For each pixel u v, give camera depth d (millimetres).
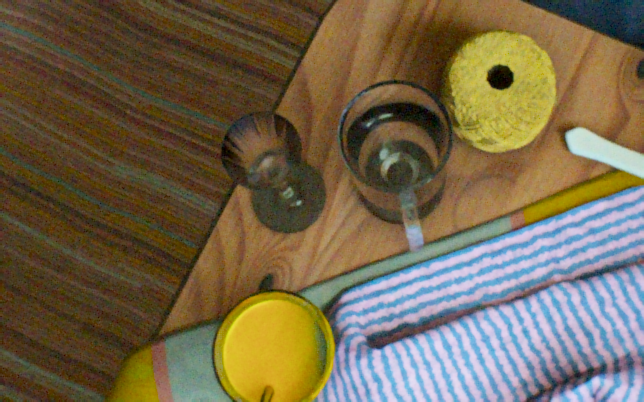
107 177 1667
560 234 836
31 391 1578
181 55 1719
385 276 836
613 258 827
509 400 789
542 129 867
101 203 1655
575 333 804
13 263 1638
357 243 851
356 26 906
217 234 861
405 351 784
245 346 756
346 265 846
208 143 1671
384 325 825
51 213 1657
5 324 1611
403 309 828
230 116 1682
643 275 807
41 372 1585
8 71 1733
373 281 835
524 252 834
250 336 758
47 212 1658
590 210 839
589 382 761
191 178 1656
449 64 821
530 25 894
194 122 1683
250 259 853
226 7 1738
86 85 1715
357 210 859
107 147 1682
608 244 831
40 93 1717
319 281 844
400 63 893
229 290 847
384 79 890
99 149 1682
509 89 804
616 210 838
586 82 876
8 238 1650
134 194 1656
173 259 1621
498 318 806
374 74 892
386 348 779
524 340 807
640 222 834
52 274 1628
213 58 1713
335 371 798
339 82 892
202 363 830
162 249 1627
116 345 1589
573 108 870
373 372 776
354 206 860
